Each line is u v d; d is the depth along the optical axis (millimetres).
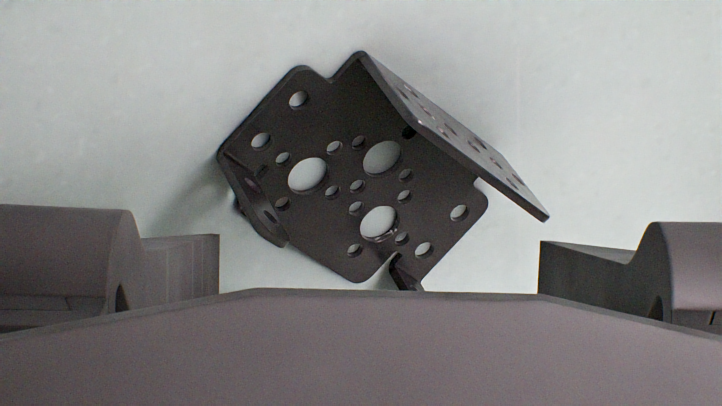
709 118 395
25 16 318
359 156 360
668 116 390
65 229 229
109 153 340
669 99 387
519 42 363
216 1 331
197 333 187
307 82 346
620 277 252
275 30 339
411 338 188
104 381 188
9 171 333
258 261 367
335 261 373
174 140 344
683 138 395
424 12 350
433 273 388
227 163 345
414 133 363
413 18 350
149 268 249
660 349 188
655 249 235
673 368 189
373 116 356
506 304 187
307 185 362
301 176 360
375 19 347
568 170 387
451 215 381
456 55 359
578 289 276
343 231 369
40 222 230
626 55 376
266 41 340
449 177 372
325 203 363
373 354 188
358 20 345
